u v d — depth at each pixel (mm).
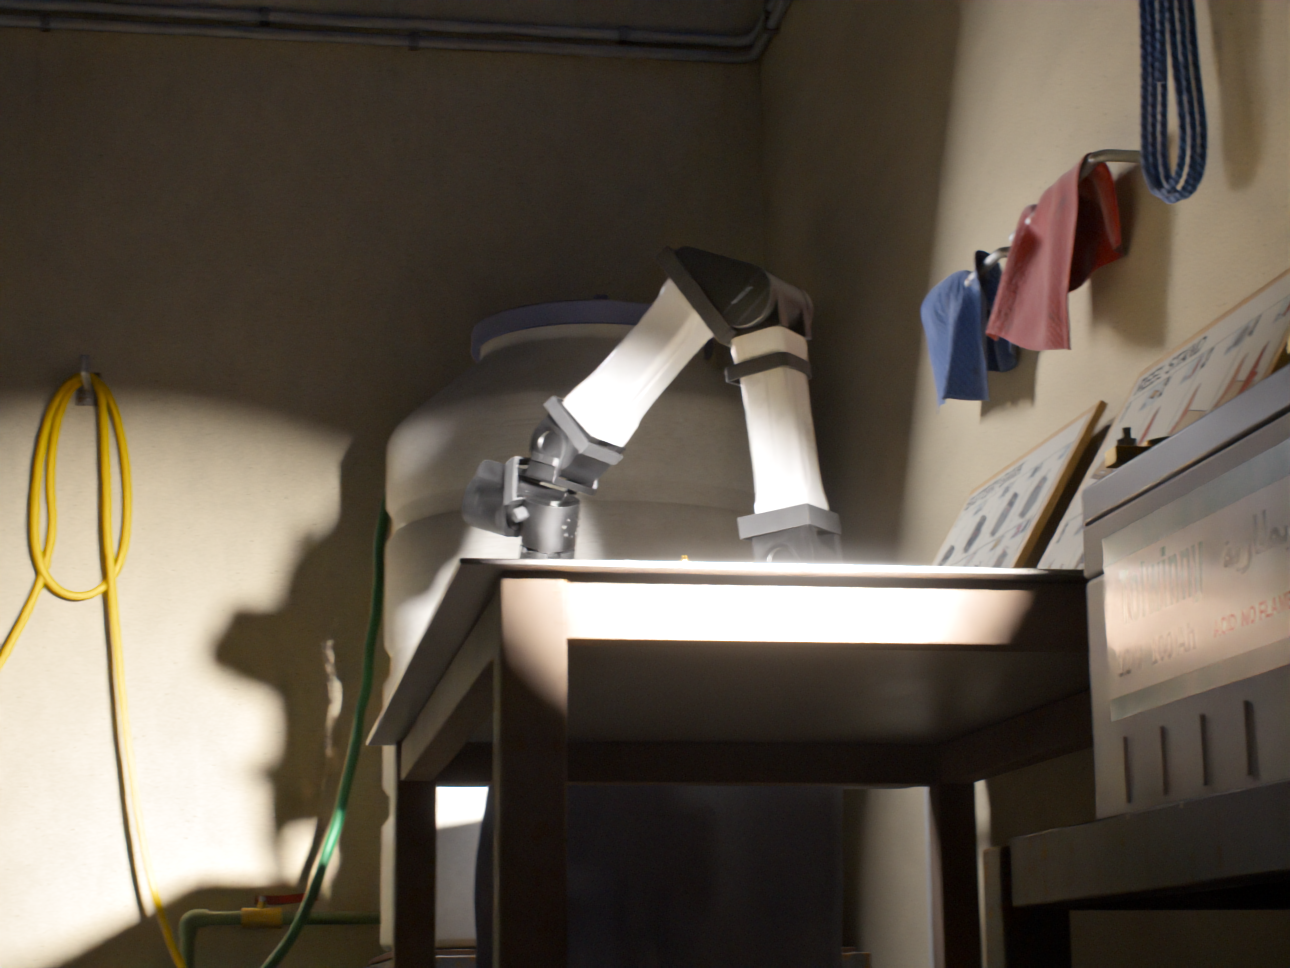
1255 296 2091
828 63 3799
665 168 4255
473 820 3331
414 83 4214
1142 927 2400
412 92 4210
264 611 3995
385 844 3493
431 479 3477
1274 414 1160
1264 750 1161
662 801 2897
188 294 4079
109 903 3867
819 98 3854
